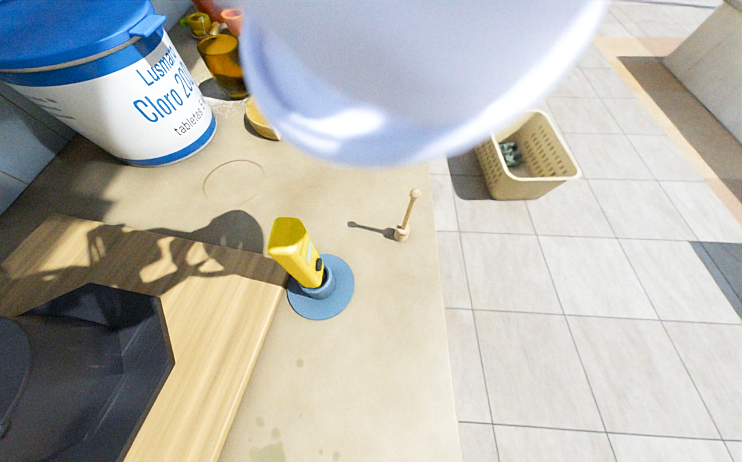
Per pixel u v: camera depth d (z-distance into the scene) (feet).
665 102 6.291
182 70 1.166
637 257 4.224
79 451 0.692
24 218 1.143
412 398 0.813
